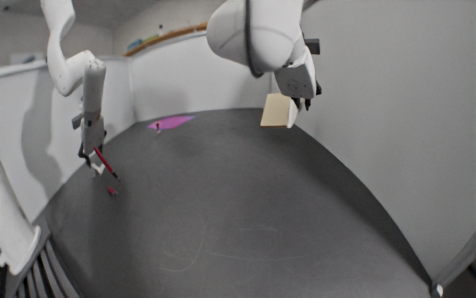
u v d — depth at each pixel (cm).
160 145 47.7
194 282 12.1
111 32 100.8
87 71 10.8
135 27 120.8
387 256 6.3
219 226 19.7
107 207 18.4
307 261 13.3
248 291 11.5
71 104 21.6
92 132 19.4
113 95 62.9
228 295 11.1
